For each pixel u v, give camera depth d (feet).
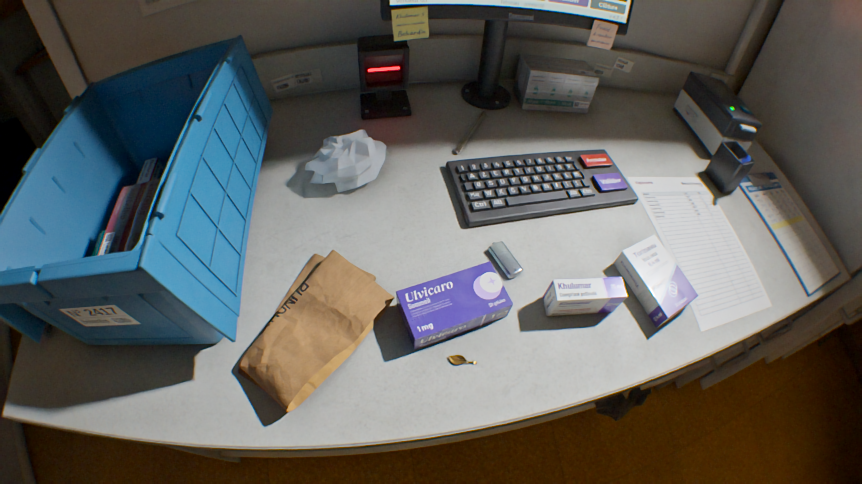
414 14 1.489
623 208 1.772
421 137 2.028
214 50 1.442
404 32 1.558
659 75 2.457
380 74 1.970
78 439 3.196
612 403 3.443
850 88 1.355
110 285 0.755
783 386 3.781
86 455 3.096
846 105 1.428
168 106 1.605
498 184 1.765
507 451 3.691
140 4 1.505
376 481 3.479
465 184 1.747
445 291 1.362
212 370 1.241
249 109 1.529
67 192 1.200
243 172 1.408
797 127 1.960
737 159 1.701
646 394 3.392
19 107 4.704
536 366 1.300
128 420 1.067
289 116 2.150
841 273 1.536
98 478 2.957
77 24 1.419
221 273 1.112
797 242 1.671
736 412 3.677
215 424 1.119
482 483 3.478
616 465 3.494
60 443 3.085
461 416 1.194
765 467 3.096
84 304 0.899
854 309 2.503
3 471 2.222
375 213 1.704
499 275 1.528
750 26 1.983
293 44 2.065
